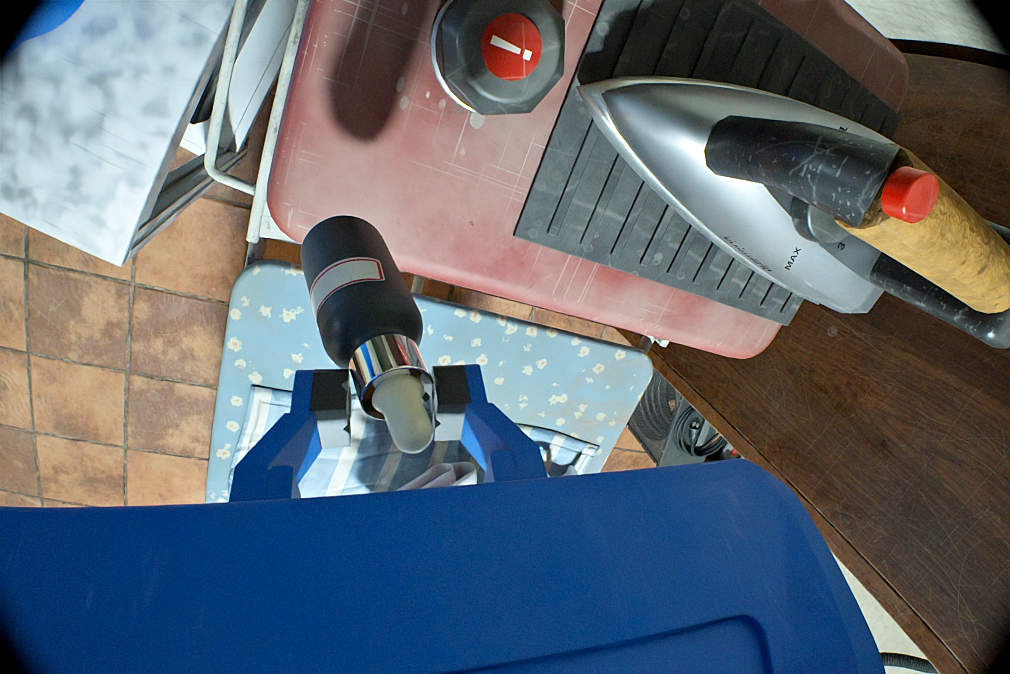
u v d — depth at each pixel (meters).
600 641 0.093
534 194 0.247
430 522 0.105
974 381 0.429
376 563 0.097
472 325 0.414
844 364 0.560
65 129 0.410
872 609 1.417
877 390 0.518
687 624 0.098
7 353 1.092
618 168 0.250
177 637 0.081
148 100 0.422
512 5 0.178
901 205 0.129
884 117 0.277
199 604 0.086
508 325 0.423
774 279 0.295
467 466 0.461
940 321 0.469
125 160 0.440
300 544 0.097
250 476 0.114
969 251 0.158
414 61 0.208
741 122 0.183
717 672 0.094
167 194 0.599
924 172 0.125
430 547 0.101
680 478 0.123
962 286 0.176
